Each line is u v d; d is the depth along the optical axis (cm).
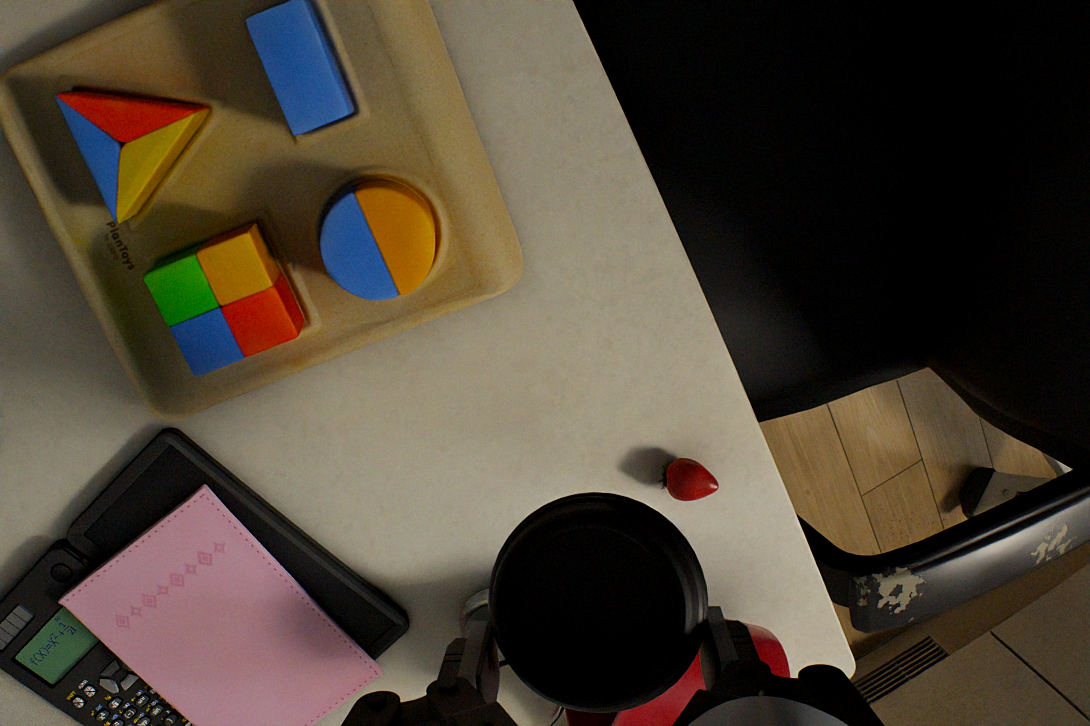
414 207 36.0
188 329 36.3
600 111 40.7
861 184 71.7
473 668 23.7
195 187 36.9
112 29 34.2
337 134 37.0
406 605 46.3
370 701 21.9
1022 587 146.7
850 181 71.4
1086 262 55.6
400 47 36.1
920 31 66.0
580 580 24.9
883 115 70.3
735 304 71.8
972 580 58.1
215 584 42.4
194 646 42.8
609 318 43.8
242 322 36.6
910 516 144.7
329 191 37.6
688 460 45.6
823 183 70.9
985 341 65.0
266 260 36.7
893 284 74.6
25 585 40.6
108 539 41.4
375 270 36.6
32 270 37.4
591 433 45.5
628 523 24.7
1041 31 53.0
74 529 40.7
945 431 141.1
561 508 25.7
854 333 75.0
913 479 142.5
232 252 35.6
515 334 43.1
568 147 40.9
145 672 42.5
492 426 44.3
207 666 43.3
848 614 148.1
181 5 34.3
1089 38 49.7
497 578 25.3
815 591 51.8
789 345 73.8
